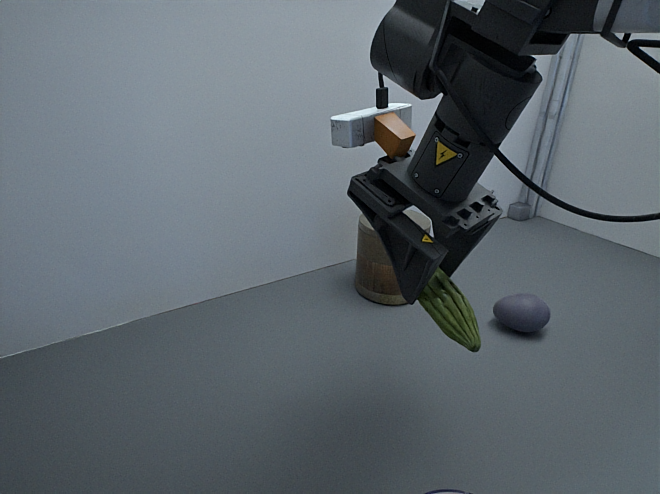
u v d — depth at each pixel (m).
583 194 0.990
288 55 0.632
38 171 0.524
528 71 0.286
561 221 1.049
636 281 0.795
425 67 0.306
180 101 0.578
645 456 0.455
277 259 0.764
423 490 0.417
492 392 0.536
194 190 0.635
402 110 0.400
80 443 0.461
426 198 0.341
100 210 0.578
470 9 0.282
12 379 0.547
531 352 0.607
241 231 0.704
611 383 0.553
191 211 0.645
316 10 0.628
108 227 0.592
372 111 0.383
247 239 0.715
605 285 0.781
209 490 0.414
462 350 0.609
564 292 0.757
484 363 0.584
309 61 0.653
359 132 0.367
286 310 0.695
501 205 1.061
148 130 0.571
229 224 0.687
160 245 0.640
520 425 0.490
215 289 0.720
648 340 0.635
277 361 0.583
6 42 0.463
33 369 0.564
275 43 0.615
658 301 0.733
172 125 0.584
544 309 0.619
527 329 0.626
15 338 0.584
